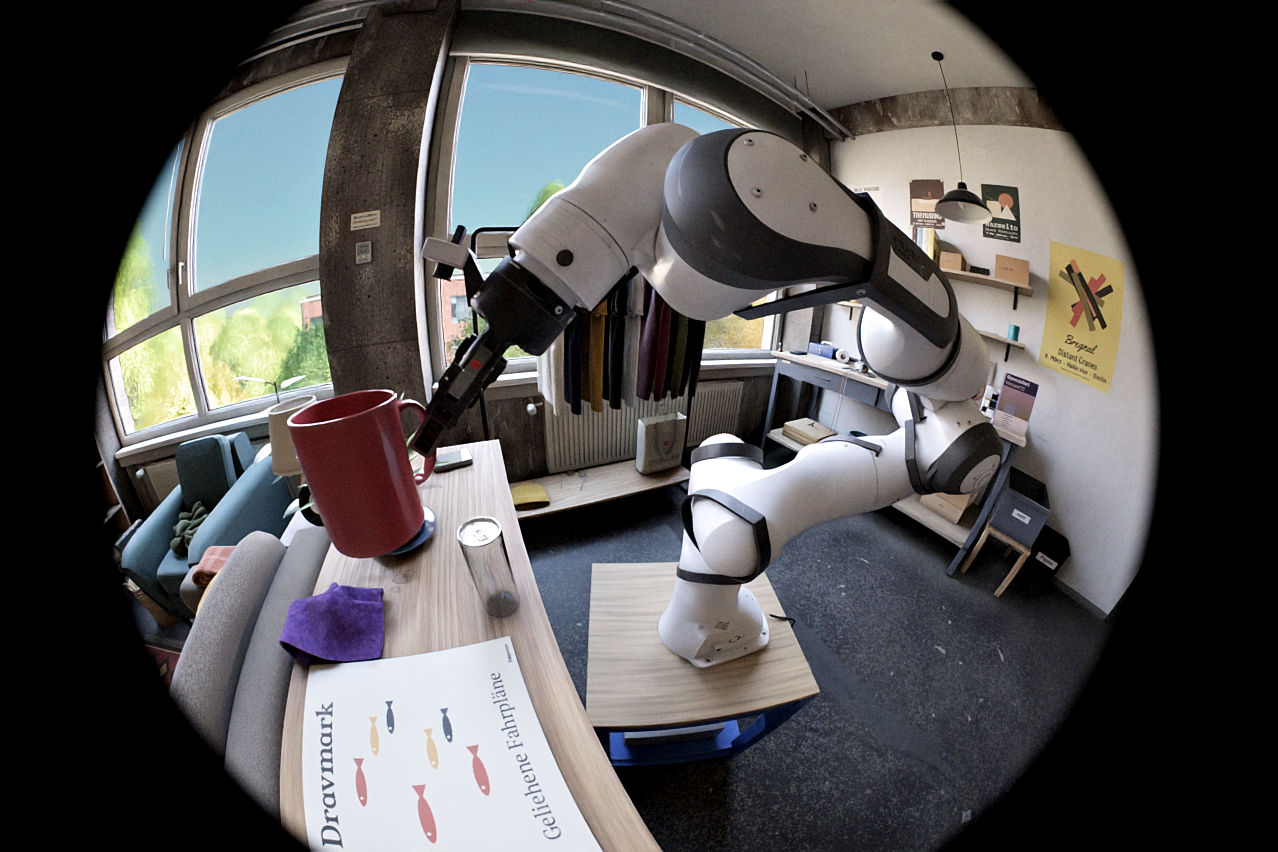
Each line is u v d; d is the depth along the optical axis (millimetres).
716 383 2430
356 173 844
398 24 485
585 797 176
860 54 823
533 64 1131
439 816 120
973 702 476
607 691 424
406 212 1049
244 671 156
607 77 1336
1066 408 754
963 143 863
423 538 494
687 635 476
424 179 1149
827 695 771
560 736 241
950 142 948
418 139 912
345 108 640
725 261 137
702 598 440
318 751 123
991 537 1268
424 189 1190
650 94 1464
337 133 690
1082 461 641
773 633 523
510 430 1962
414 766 163
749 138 107
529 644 354
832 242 125
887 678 757
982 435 222
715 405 2475
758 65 1107
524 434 2014
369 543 158
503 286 199
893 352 213
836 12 550
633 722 371
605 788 187
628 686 434
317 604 275
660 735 569
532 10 834
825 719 684
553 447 2004
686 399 2333
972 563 1175
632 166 183
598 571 693
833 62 1018
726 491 348
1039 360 910
